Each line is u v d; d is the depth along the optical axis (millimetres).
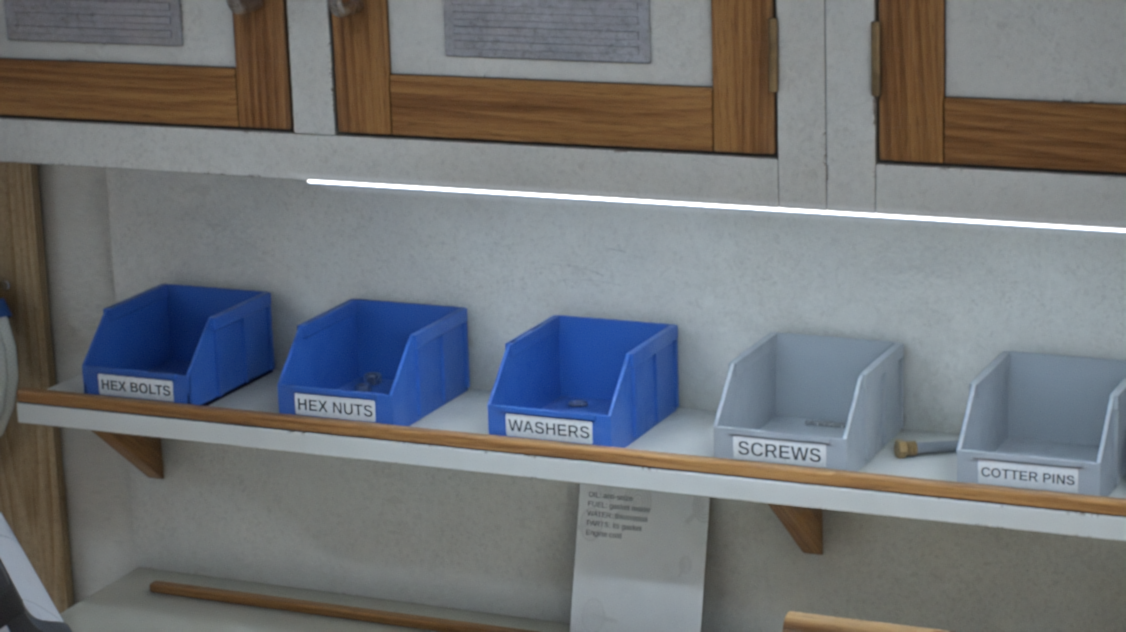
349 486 2423
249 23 1987
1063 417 2116
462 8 1913
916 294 2153
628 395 2158
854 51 1798
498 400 2184
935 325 2153
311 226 2373
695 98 1854
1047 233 2096
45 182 2492
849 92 1807
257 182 2385
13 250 2508
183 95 2026
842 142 1817
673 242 2231
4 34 2085
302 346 2280
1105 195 1751
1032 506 1981
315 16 1962
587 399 2284
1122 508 1951
